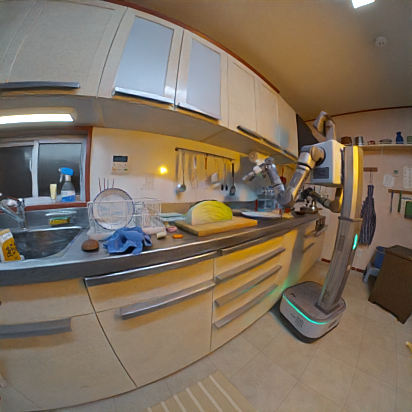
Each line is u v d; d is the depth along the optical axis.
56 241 0.523
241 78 0.858
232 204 1.410
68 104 0.392
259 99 0.993
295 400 0.365
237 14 0.504
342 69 0.745
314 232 1.334
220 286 0.609
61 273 0.239
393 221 1.105
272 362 0.624
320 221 1.581
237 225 0.665
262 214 1.055
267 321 0.980
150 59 0.491
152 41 0.461
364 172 1.377
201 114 0.719
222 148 1.263
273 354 0.680
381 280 0.835
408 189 0.915
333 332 0.732
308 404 0.323
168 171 1.007
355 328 0.693
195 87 0.670
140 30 0.403
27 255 0.421
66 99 0.358
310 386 0.415
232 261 0.629
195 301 0.537
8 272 0.153
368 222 1.334
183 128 0.849
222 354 0.715
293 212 1.419
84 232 0.507
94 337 0.308
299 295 0.931
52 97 0.311
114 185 0.804
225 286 0.629
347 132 1.461
